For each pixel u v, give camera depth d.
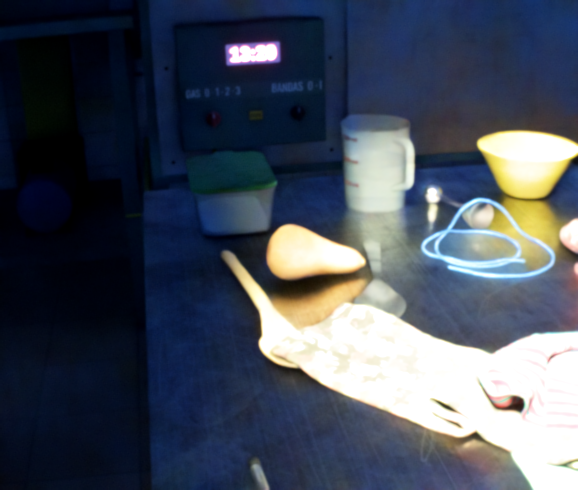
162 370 0.849
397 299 0.961
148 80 2.526
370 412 0.770
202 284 1.035
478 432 0.734
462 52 2.639
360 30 2.558
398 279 1.032
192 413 0.776
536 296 0.976
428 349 0.864
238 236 1.176
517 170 1.242
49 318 2.921
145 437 2.257
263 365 0.854
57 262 2.708
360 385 0.805
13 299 3.068
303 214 1.248
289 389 0.811
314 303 0.979
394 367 0.833
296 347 0.854
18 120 3.422
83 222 2.941
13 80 3.354
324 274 1.052
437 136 2.760
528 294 0.982
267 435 0.742
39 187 2.733
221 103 2.526
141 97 3.478
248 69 2.499
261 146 2.672
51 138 3.135
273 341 0.887
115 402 2.420
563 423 0.715
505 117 2.751
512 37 2.647
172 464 0.705
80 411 2.377
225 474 0.691
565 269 1.043
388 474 0.685
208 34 2.438
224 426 0.756
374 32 2.568
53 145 3.041
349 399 0.791
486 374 0.771
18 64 3.027
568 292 0.983
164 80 2.538
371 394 0.790
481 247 1.116
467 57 2.649
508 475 0.675
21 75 3.040
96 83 3.422
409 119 2.698
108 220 2.951
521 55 2.676
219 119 2.530
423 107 2.690
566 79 2.735
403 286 1.013
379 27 2.564
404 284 1.018
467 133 2.774
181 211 1.275
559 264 1.058
